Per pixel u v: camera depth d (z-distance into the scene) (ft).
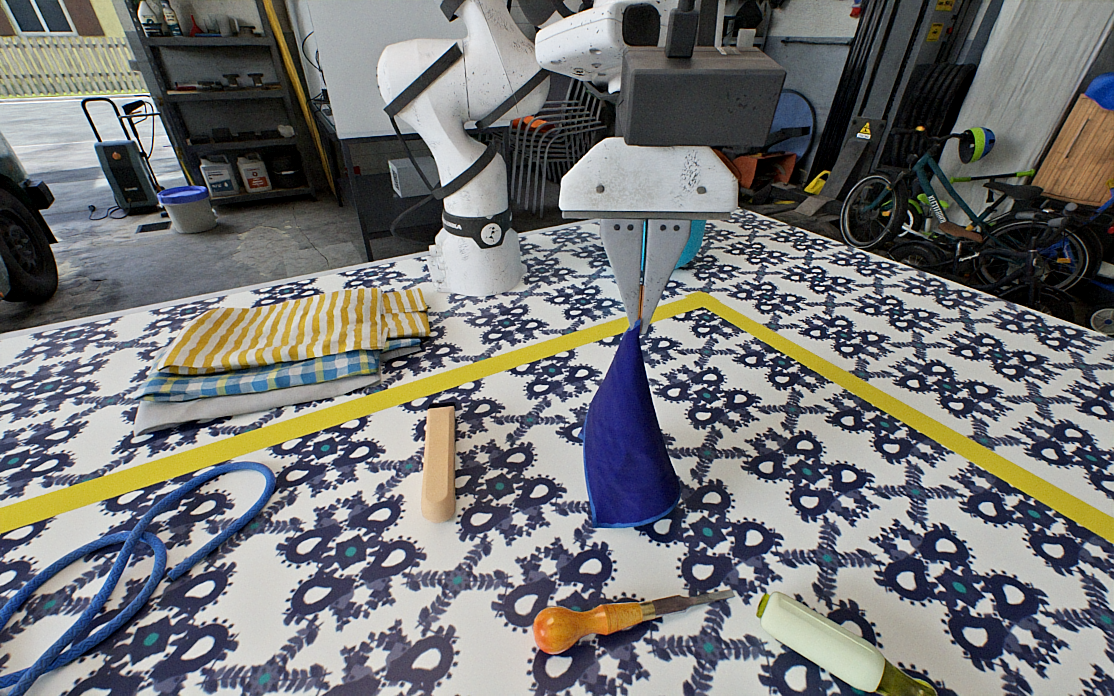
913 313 2.673
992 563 1.414
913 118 9.664
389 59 2.179
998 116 9.490
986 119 9.627
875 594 1.333
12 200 8.231
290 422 1.893
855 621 1.271
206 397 1.945
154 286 9.051
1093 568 1.403
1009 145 9.444
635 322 1.246
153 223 11.948
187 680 1.143
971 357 2.314
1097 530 1.509
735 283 2.973
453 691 1.129
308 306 2.478
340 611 1.282
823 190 12.050
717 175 1.108
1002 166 9.602
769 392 2.076
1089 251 7.711
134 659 1.180
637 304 1.231
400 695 1.121
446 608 1.291
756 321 2.585
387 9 7.769
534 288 2.893
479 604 1.300
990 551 1.446
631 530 1.497
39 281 8.328
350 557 1.413
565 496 1.604
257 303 2.707
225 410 1.873
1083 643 1.230
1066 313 7.002
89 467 1.692
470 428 1.873
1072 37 8.368
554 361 2.257
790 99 14.902
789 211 11.961
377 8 7.701
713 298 2.801
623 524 1.468
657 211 1.170
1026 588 1.351
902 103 10.814
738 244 3.519
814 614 1.183
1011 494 1.626
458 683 1.143
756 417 1.941
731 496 1.610
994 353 2.344
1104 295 8.631
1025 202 9.210
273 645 1.210
